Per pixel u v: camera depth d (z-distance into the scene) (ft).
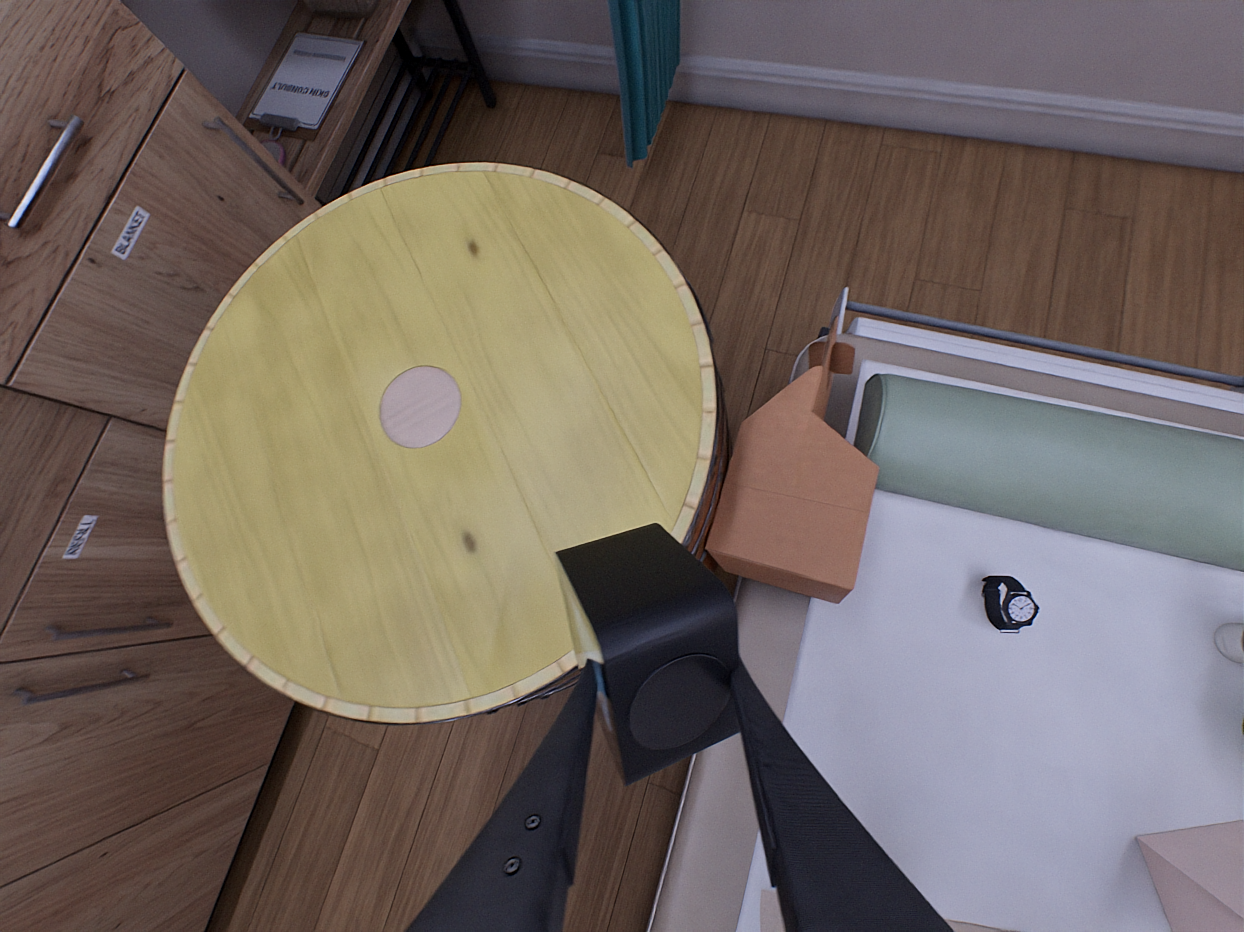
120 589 2.380
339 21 3.783
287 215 2.627
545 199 1.345
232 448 1.305
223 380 1.358
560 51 4.839
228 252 2.389
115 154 1.886
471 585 1.133
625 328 1.224
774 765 0.452
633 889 3.500
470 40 4.648
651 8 3.471
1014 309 4.045
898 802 1.529
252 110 3.674
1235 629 1.462
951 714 1.562
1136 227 4.057
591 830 3.621
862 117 4.577
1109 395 1.715
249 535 1.240
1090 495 1.471
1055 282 4.048
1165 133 3.940
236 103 3.766
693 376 1.172
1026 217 4.206
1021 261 4.127
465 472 1.197
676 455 1.135
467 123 5.296
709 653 0.563
